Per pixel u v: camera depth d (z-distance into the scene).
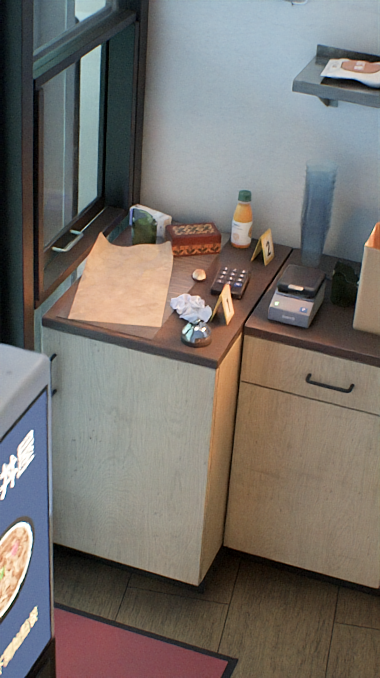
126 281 3.467
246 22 3.406
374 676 3.444
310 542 3.623
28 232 3.080
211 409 3.246
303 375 3.333
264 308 3.393
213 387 3.207
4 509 1.854
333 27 3.324
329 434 3.402
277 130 3.544
